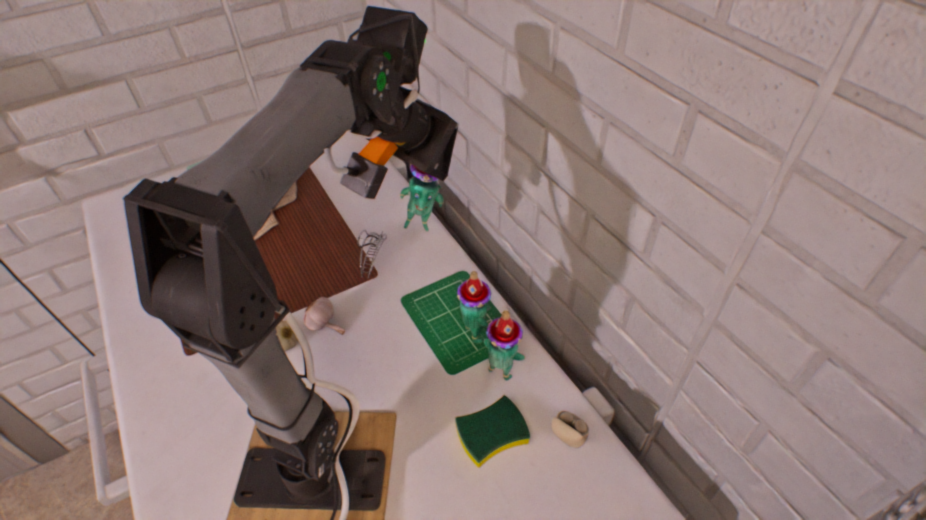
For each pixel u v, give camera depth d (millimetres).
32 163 1136
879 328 481
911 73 388
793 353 575
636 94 630
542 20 726
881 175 432
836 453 576
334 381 848
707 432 756
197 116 1240
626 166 692
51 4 991
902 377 480
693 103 570
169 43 1120
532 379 838
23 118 1077
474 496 724
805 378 579
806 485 630
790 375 590
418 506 718
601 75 668
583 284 894
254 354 482
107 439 1723
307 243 1047
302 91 489
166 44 1118
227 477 753
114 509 1577
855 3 402
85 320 1432
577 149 776
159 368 875
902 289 451
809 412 588
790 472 645
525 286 1093
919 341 460
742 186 551
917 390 473
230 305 414
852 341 509
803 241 514
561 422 717
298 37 1239
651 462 922
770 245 548
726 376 679
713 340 675
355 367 864
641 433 914
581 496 719
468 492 728
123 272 1019
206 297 419
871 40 402
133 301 971
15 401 1483
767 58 481
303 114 471
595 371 982
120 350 901
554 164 833
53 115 1099
